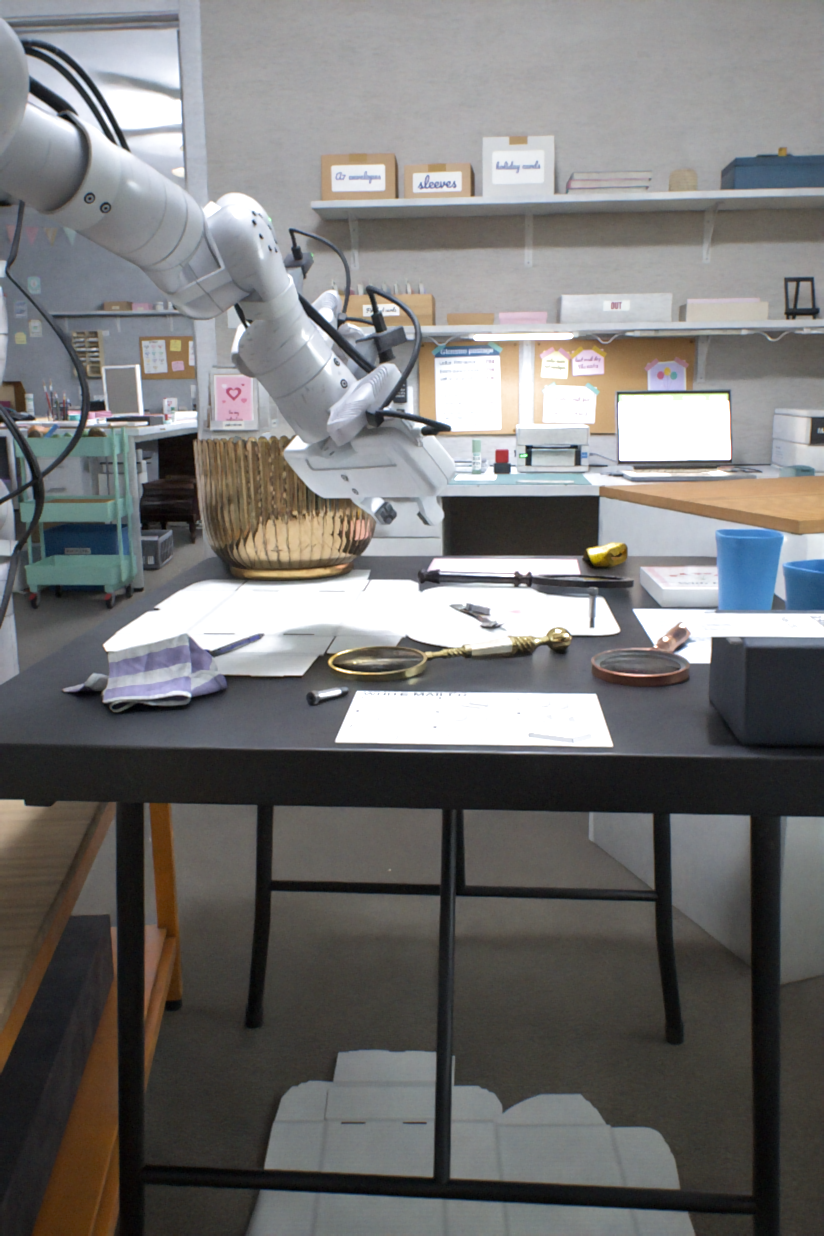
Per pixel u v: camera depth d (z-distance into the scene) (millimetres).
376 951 1910
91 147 733
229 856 2303
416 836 2394
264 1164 1391
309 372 940
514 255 3068
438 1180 991
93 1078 1333
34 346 9259
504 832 2410
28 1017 1289
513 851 2312
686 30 2906
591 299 2877
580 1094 1507
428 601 1259
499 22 2940
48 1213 1116
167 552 6137
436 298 3111
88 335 9154
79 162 738
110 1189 1169
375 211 2945
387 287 2977
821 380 3073
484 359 3128
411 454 936
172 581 1424
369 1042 1646
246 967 1863
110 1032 1427
